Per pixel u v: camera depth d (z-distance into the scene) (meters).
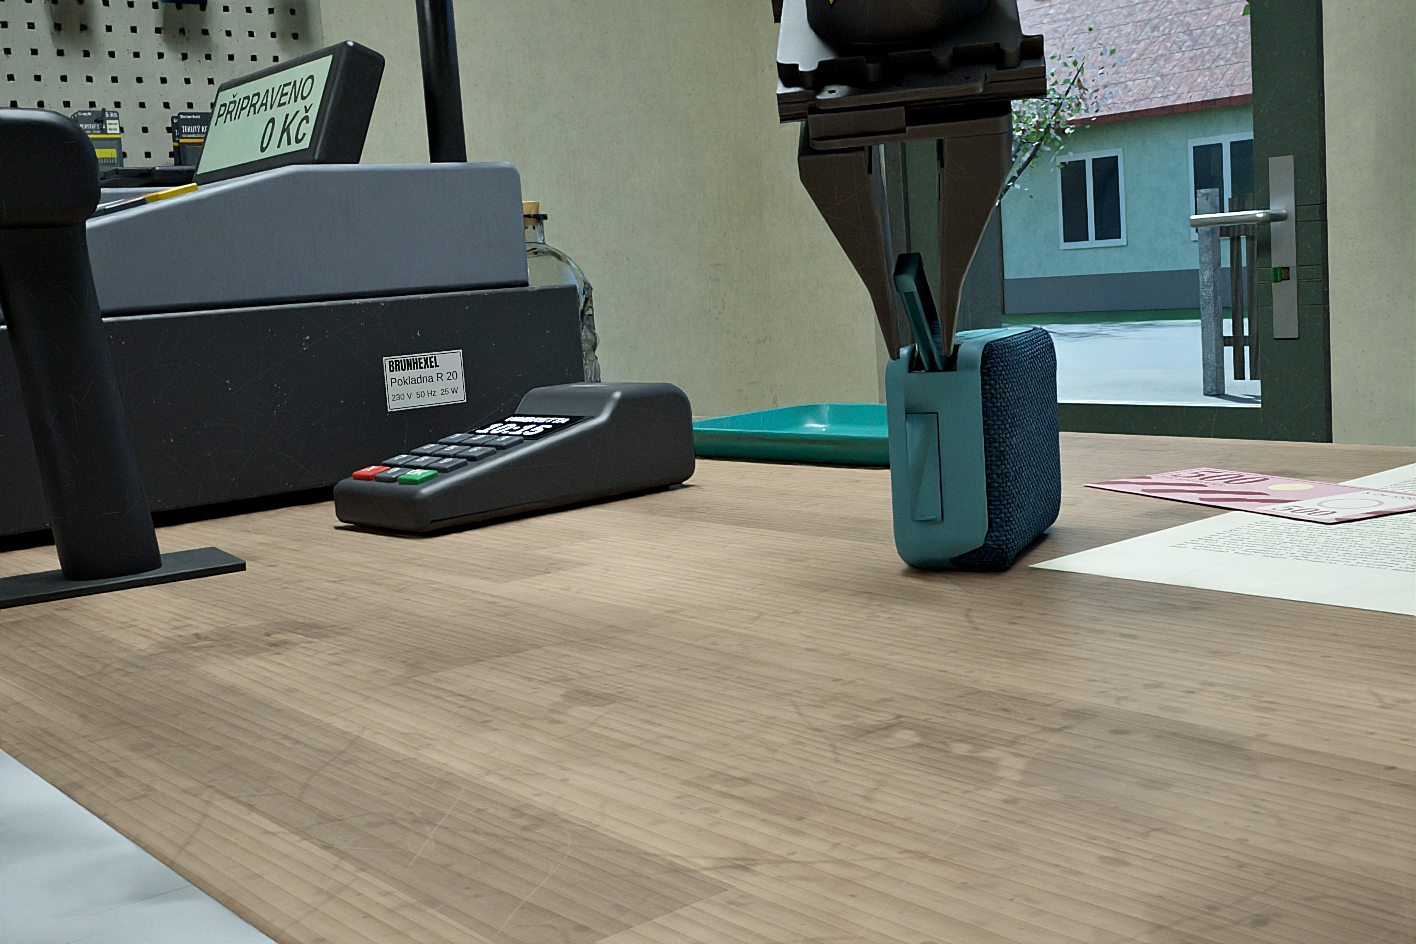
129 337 0.787
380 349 0.874
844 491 0.760
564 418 0.782
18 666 0.507
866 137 0.475
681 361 3.169
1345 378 2.344
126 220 0.803
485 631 0.509
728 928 0.267
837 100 0.469
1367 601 0.463
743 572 0.577
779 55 0.485
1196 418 2.622
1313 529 0.579
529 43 2.908
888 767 0.345
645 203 3.093
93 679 0.482
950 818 0.311
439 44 0.938
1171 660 0.415
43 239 0.619
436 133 0.944
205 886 0.305
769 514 0.707
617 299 3.062
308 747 0.392
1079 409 2.806
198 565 0.655
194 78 2.498
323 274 0.872
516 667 0.459
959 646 0.446
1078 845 0.292
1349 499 0.631
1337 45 2.285
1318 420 2.453
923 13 0.474
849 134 0.477
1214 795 0.313
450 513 0.713
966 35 0.476
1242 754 0.337
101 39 2.405
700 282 3.189
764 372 3.309
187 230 0.823
